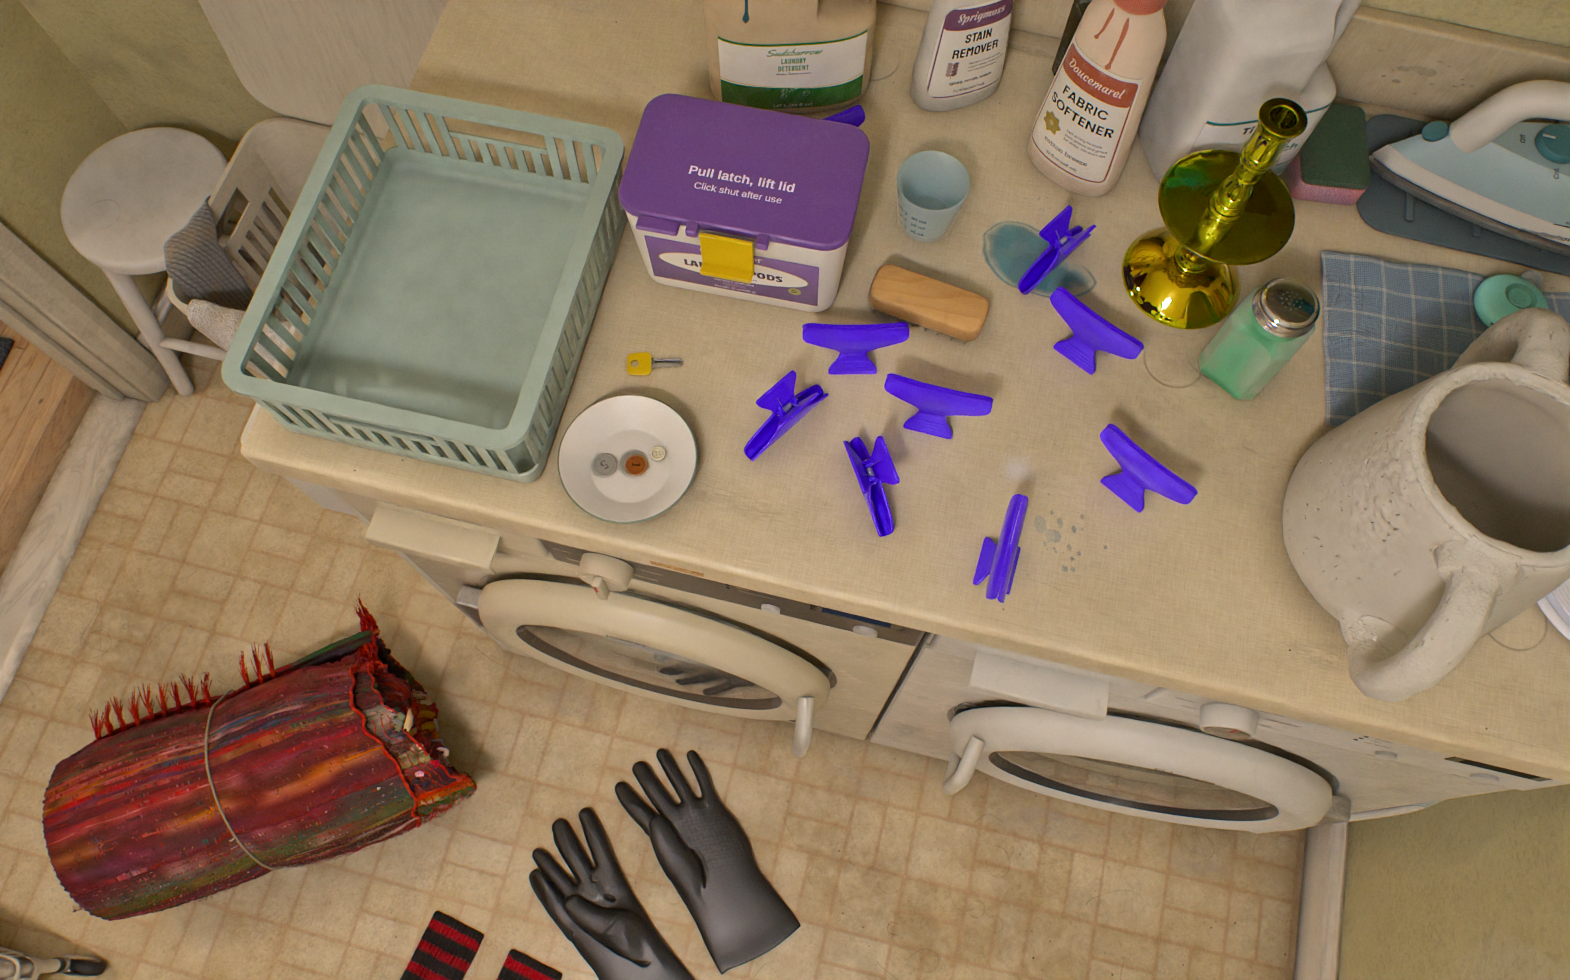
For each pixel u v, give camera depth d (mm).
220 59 1494
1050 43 1090
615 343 963
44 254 1622
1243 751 1102
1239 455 934
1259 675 867
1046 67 1079
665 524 904
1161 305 972
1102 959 1642
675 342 964
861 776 1733
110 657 1778
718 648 1154
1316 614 886
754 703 1430
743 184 873
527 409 829
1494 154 961
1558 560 711
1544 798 1191
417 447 882
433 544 1048
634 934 1618
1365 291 992
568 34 1084
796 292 939
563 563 1109
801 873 1679
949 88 1025
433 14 1247
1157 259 974
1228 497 921
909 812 1714
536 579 1253
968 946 1646
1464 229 1016
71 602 1809
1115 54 871
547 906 1638
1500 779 1002
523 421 825
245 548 1848
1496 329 840
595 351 959
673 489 896
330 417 864
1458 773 1018
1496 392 788
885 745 1729
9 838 1675
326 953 1626
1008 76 1074
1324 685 865
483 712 1758
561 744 1742
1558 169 948
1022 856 1693
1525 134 963
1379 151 1016
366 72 1362
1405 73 1024
